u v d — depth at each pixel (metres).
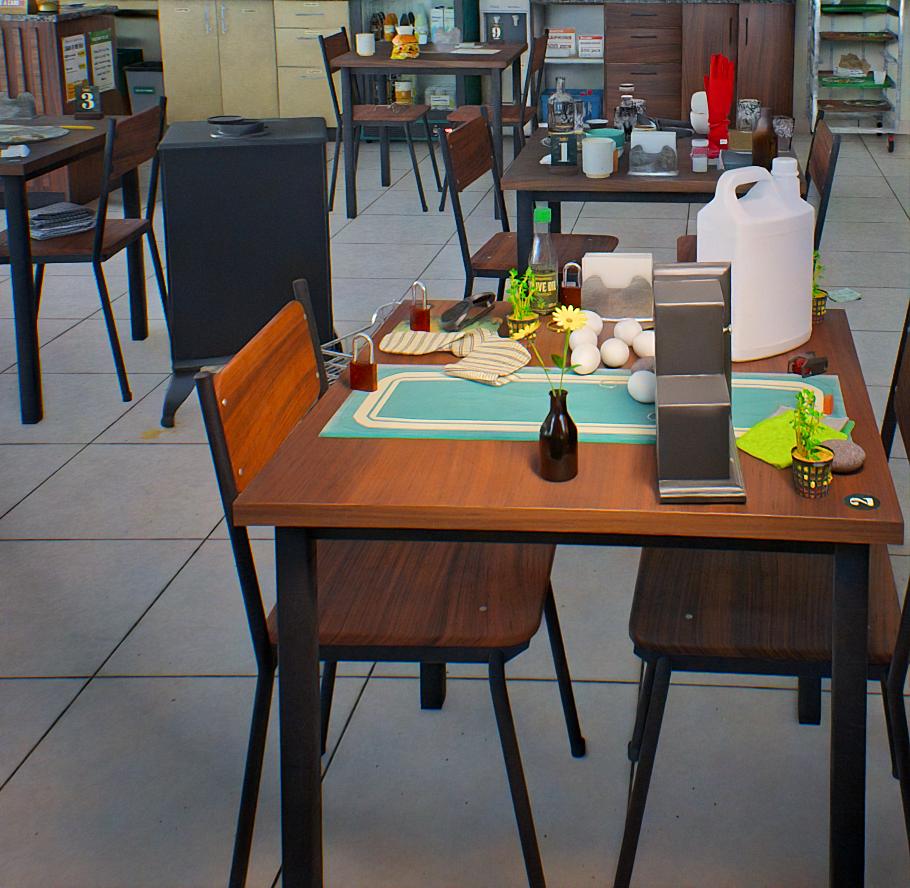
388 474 1.651
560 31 8.114
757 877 2.037
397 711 2.424
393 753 2.312
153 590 2.849
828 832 2.130
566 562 2.939
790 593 1.944
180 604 2.792
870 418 1.832
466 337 2.132
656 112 7.917
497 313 2.283
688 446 1.575
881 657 1.802
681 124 3.862
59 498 3.284
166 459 3.491
